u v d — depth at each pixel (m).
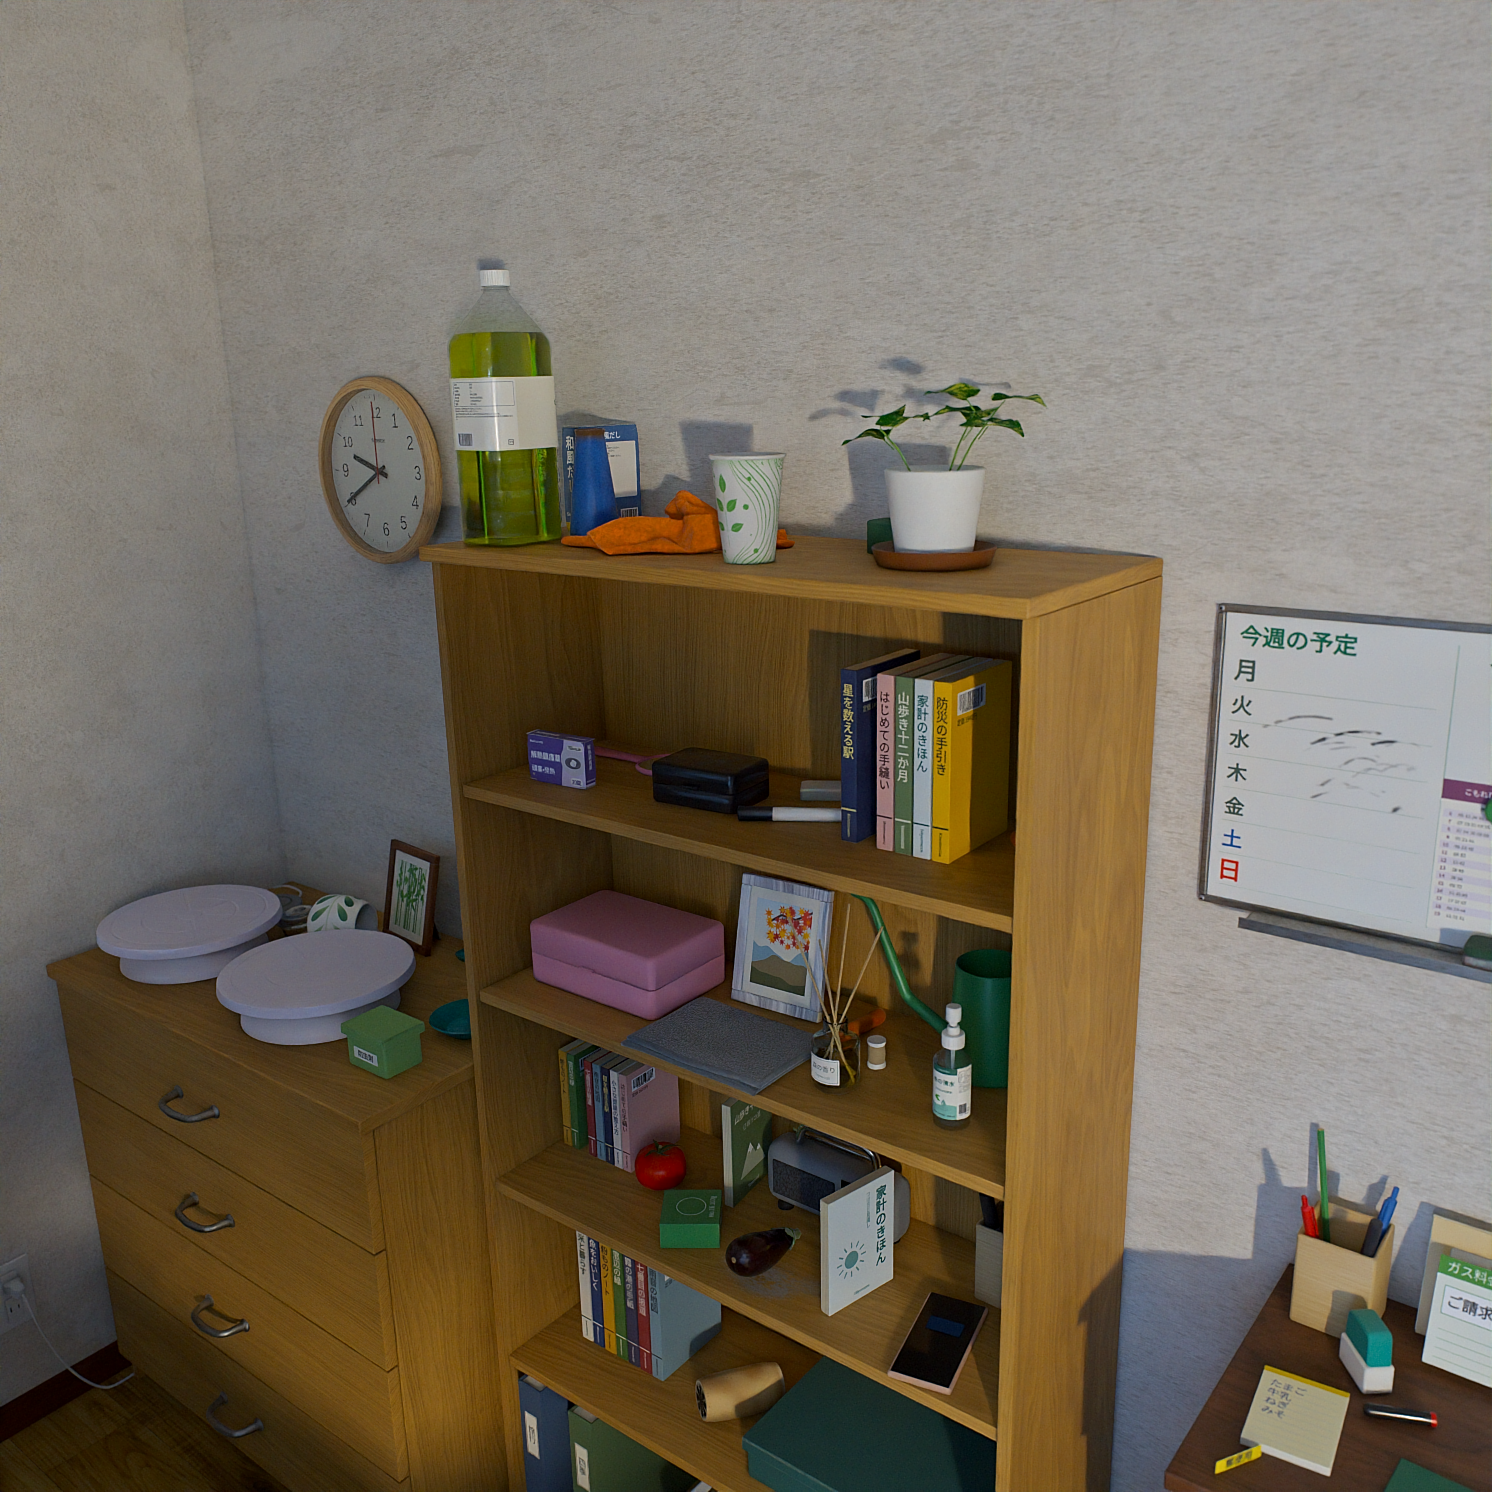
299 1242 1.864
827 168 1.509
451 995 2.026
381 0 1.880
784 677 1.680
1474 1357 1.271
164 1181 2.091
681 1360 1.891
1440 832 1.262
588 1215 1.765
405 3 1.853
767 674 1.695
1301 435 1.265
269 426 2.261
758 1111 1.803
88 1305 2.346
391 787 2.275
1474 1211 1.325
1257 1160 1.455
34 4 1.981
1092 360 1.372
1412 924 1.297
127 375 2.167
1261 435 1.287
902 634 1.560
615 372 1.767
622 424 1.726
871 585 1.231
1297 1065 1.404
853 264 1.516
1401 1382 1.281
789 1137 1.760
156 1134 2.071
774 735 1.710
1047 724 1.198
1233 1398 1.266
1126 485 1.379
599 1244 1.883
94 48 2.056
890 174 1.464
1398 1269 1.386
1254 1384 1.283
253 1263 1.965
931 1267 1.646
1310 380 1.250
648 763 1.750
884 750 1.400
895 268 1.485
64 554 2.129
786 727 1.695
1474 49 1.116
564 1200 1.799
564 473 1.703
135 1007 2.011
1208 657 1.366
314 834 2.452
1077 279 1.363
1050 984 1.288
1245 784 1.367
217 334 2.278
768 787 1.606
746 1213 1.761
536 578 1.751
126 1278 2.268
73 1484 2.159
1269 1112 1.434
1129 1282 1.590
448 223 1.895
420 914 2.174
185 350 2.238
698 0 1.564
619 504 1.733
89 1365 2.356
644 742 1.855
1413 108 1.152
